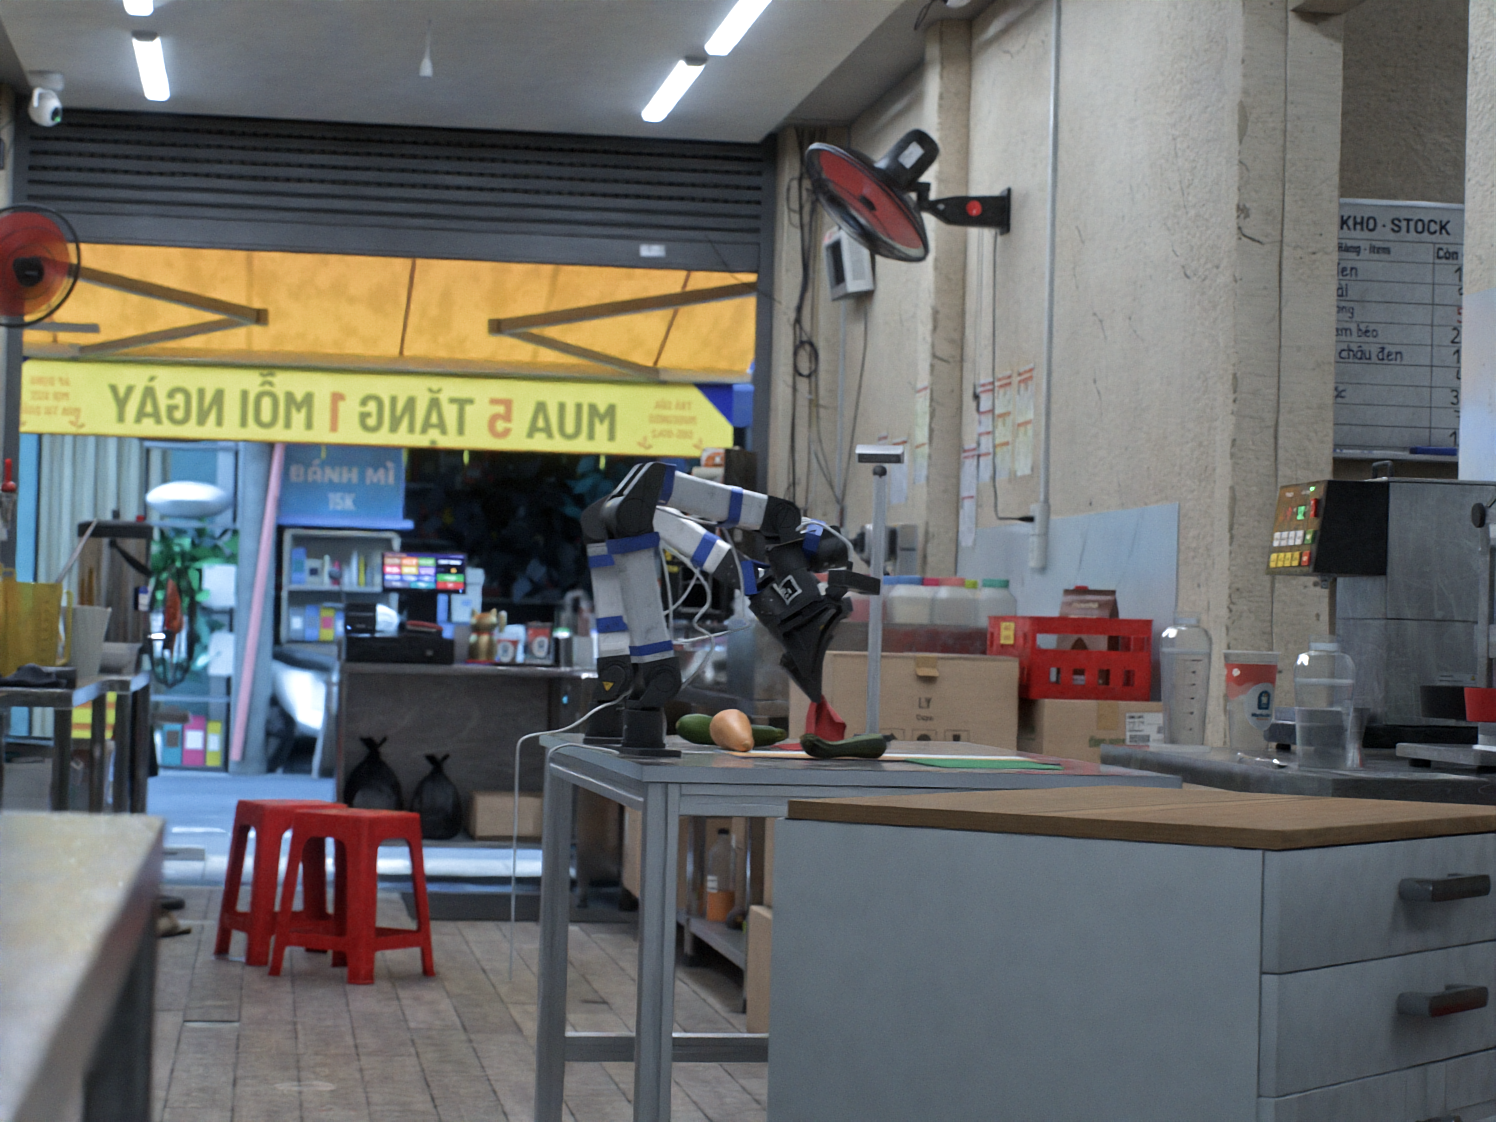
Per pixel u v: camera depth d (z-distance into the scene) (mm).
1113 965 3388
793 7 9279
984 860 3483
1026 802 3722
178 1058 7080
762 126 11467
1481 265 5586
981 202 9213
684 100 10955
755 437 12112
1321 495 5254
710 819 9710
